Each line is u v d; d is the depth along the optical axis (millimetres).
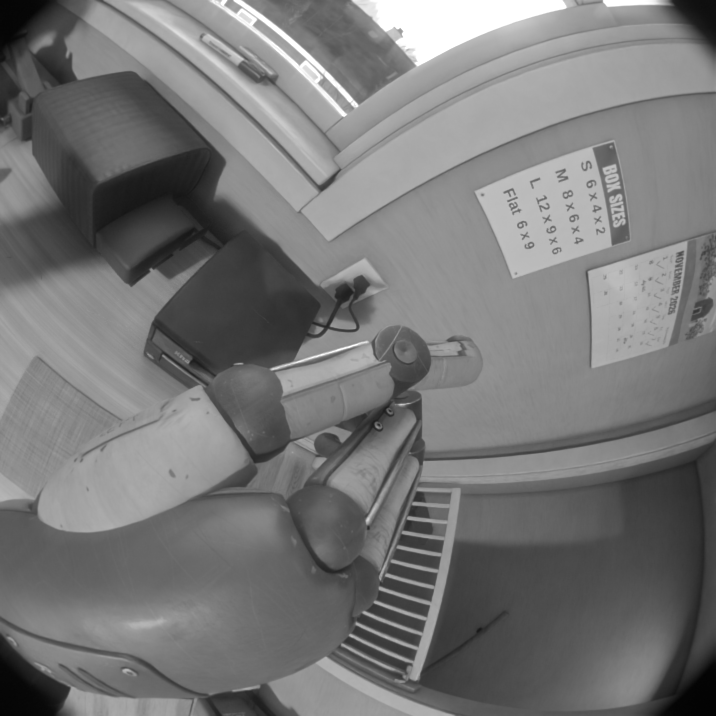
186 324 232
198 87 196
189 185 295
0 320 117
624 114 112
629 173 165
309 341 647
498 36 124
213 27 139
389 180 290
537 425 702
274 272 339
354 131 284
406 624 1261
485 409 697
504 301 405
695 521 440
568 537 1062
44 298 177
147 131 171
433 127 221
